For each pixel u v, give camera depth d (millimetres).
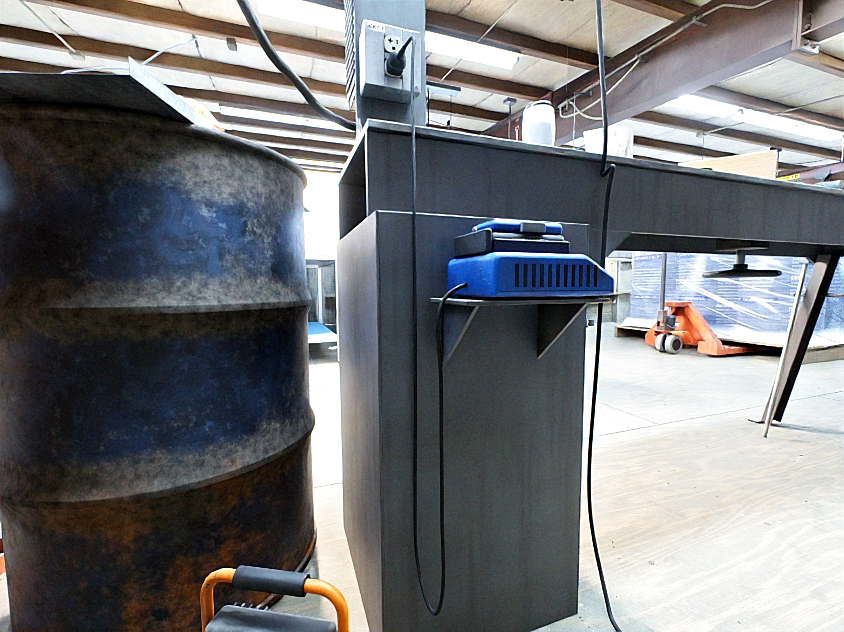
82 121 541
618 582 802
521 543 666
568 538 704
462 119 6234
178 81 4989
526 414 649
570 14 3413
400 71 666
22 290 556
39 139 536
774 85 4641
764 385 2362
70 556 588
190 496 628
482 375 613
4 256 556
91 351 566
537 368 650
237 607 483
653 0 3171
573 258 483
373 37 662
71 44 4105
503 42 3696
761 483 1198
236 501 682
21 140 536
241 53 4246
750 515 1032
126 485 588
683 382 2446
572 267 482
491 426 626
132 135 561
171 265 596
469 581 635
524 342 636
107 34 3986
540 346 636
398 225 546
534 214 685
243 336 677
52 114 529
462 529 622
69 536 585
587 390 2273
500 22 3570
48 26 3576
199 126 599
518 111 5337
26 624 617
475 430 616
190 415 625
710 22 3084
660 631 688
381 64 670
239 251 665
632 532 964
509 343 626
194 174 607
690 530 971
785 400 1679
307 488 870
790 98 5049
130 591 605
